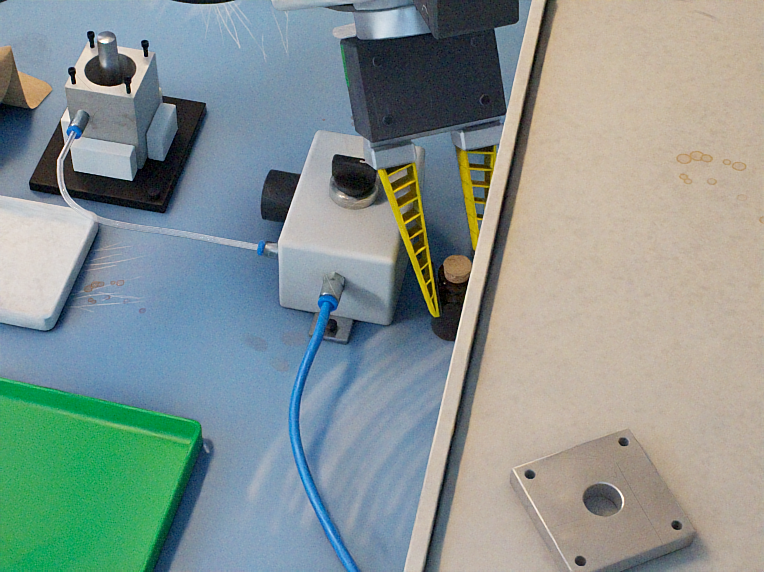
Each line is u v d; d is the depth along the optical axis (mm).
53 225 964
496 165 608
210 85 1060
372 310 912
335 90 1061
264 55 1082
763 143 631
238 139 1025
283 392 888
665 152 625
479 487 515
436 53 833
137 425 863
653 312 568
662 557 499
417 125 840
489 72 842
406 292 941
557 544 492
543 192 608
